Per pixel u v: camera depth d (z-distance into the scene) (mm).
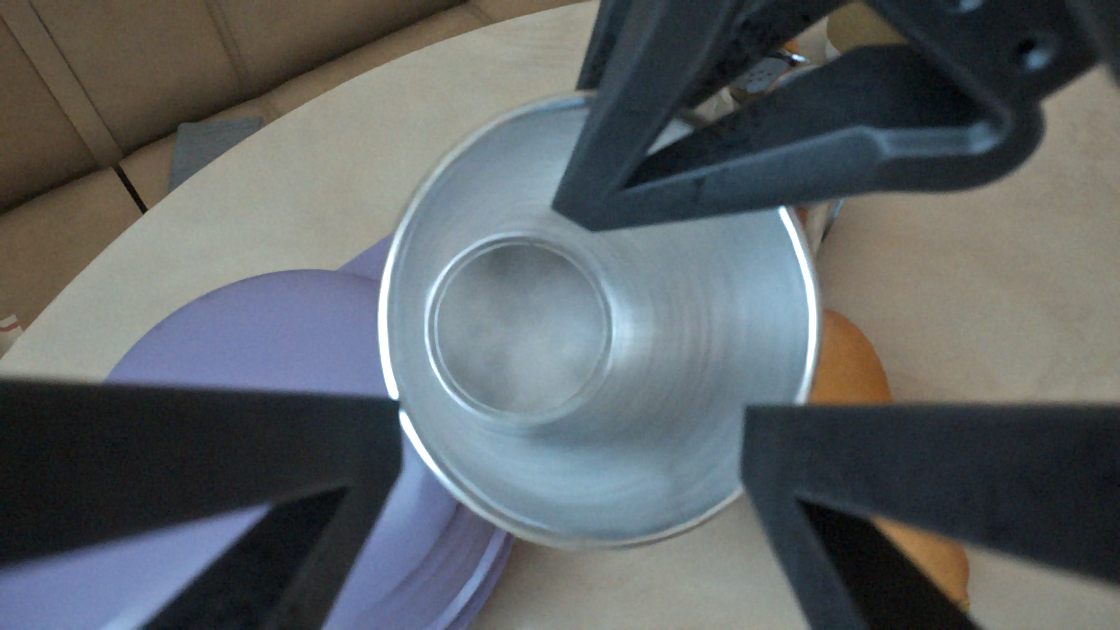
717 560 308
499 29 472
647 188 137
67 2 715
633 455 173
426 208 131
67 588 211
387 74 452
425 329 215
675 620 297
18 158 770
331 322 247
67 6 717
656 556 309
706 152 129
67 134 789
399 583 217
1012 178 411
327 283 260
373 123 431
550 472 172
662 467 161
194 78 826
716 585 303
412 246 136
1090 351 357
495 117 132
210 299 262
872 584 76
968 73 94
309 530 82
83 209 773
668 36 97
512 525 130
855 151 110
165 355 248
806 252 143
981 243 389
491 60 458
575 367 224
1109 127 431
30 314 703
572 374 224
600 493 157
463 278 218
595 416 208
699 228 168
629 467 168
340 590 87
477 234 209
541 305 223
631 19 114
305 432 76
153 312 367
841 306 370
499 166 154
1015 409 51
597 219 152
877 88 111
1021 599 301
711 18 94
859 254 386
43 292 716
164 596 209
